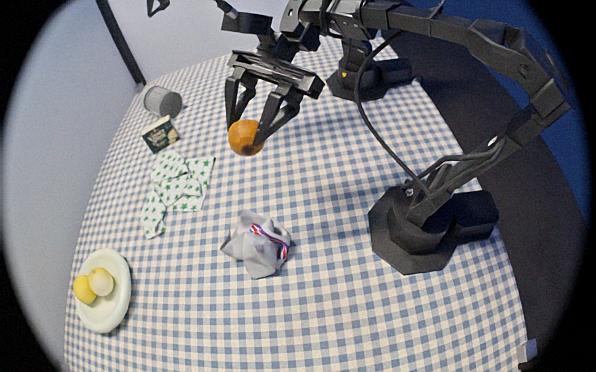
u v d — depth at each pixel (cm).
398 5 25.4
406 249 49.5
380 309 45.7
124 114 104.2
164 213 67.2
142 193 73.1
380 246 52.1
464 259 47.2
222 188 68.5
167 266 58.0
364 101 78.6
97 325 45.8
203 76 106.7
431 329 41.1
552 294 92.3
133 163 82.2
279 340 45.5
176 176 73.2
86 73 75.4
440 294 44.5
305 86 31.3
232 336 46.9
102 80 86.5
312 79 31.0
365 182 62.4
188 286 54.4
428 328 41.3
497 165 152.3
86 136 77.8
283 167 69.0
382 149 67.2
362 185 62.1
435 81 213.0
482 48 17.6
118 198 74.1
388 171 63.1
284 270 53.7
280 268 54.1
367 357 40.8
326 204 60.9
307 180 65.5
